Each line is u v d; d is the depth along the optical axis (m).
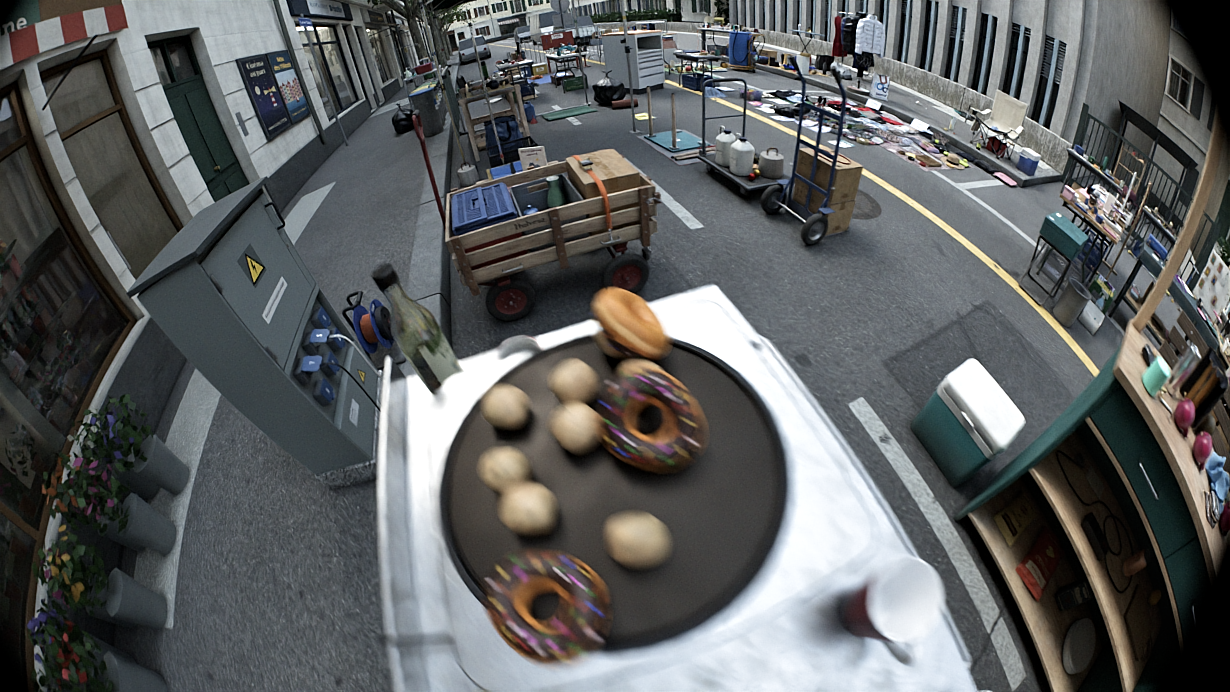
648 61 5.216
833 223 2.215
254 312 0.813
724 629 0.267
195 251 0.576
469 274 1.704
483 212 1.687
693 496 0.343
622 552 0.284
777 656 0.304
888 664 0.257
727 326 0.510
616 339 0.414
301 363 1.013
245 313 0.773
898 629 0.252
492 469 0.340
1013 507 0.817
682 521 0.328
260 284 0.861
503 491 0.370
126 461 1.017
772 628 0.328
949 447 1.074
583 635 0.235
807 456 0.366
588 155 1.942
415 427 0.582
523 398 0.413
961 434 1.008
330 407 1.153
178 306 0.636
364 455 1.233
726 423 0.391
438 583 0.409
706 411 0.405
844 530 0.304
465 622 0.294
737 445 0.372
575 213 1.677
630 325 0.407
